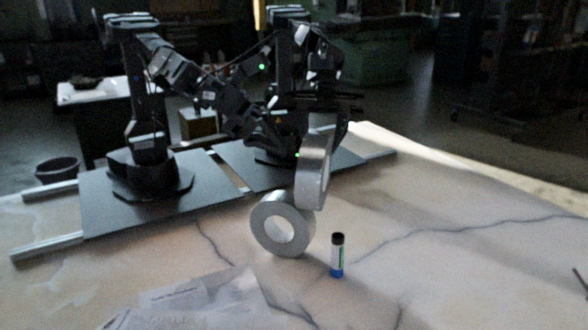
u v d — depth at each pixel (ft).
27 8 17.383
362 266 2.619
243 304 2.327
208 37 21.669
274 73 21.680
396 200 3.393
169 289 2.452
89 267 2.664
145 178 3.325
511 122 11.951
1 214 3.310
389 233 2.953
